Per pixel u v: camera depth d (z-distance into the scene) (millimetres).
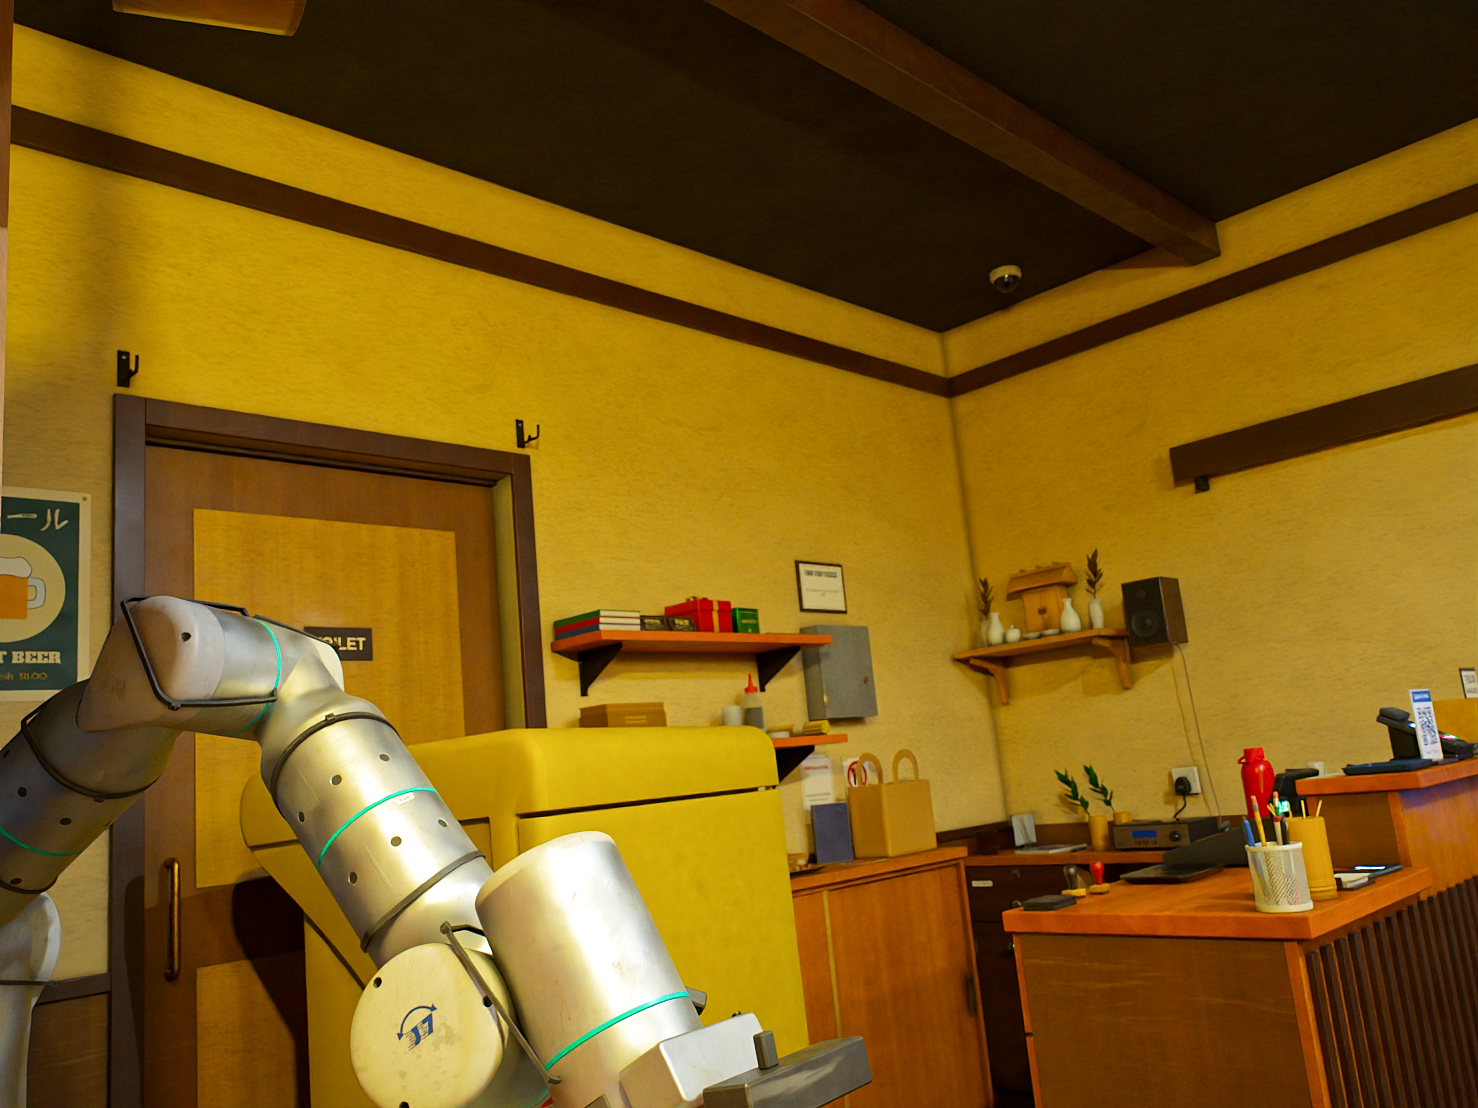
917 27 2784
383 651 2860
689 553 3547
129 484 2435
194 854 2468
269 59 2673
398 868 844
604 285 3496
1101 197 3477
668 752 2139
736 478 3761
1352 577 3625
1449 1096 2038
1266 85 3182
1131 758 4095
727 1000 2149
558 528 3217
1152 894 2134
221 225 2708
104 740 913
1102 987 1962
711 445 3710
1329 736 3641
